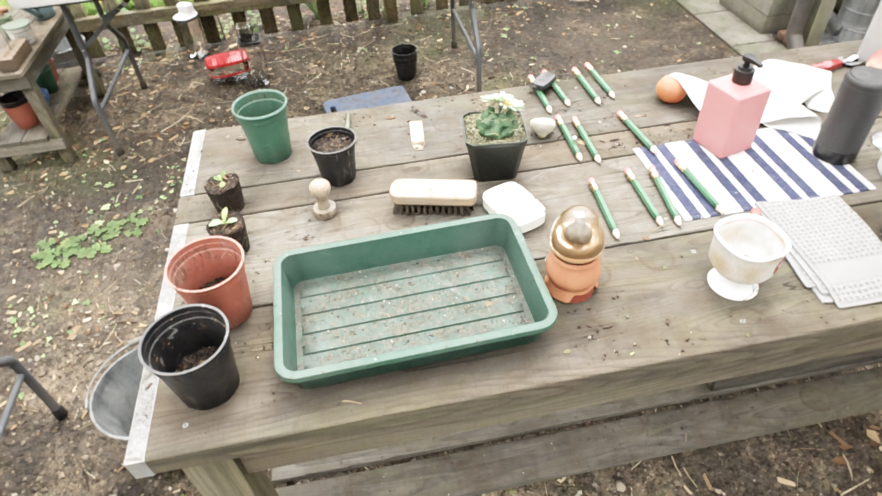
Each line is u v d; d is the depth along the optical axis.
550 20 3.454
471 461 1.281
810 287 0.880
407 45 2.999
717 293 0.886
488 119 1.035
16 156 2.691
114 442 1.642
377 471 1.275
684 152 1.136
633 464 1.528
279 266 0.892
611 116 1.241
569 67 3.044
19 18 2.686
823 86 1.281
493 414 0.888
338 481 1.263
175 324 0.781
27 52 2.395
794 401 1.347
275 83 3.062
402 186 1.034
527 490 1.494
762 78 1.225
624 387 0.906
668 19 3.391
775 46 3.090
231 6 3.262
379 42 3.349
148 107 2.950
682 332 0.838
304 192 1.106
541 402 0.891
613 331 0.845
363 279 0.935
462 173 1.125
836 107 1.038
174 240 1.026
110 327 1.941
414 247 0.949
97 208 2.393
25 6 2.113
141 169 2.571
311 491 1.250
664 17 3.411
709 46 3.136
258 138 1.125
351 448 0.879
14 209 2.413
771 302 0.868
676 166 1.106
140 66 3.275
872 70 1.008
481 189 1.088
